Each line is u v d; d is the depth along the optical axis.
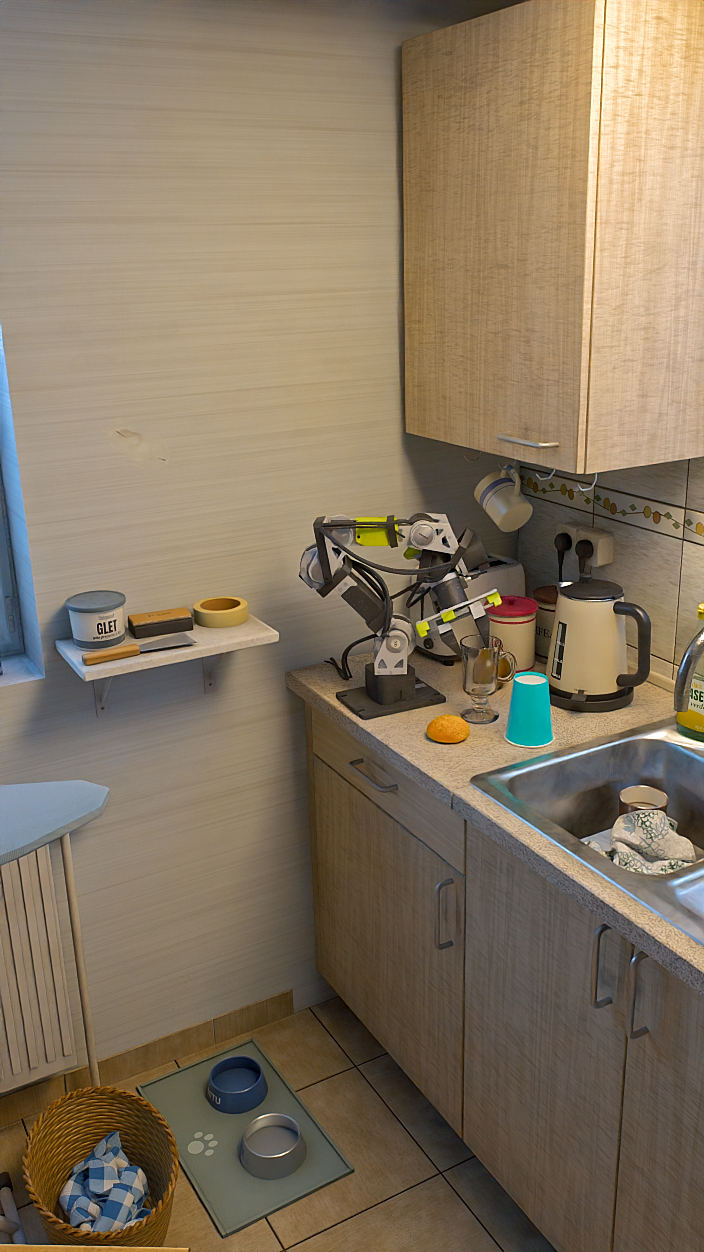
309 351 2.101
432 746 1.913
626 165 1.658
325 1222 1.994
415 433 2.186
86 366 1.900
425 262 2.047
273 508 2.155
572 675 2.033
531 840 1.605
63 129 1.778
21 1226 1.978
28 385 1.861
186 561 2.094
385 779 2.048
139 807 2.191
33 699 2.019
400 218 2.119
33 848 1.616
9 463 1.953
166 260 1.918
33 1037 2.110
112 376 1.927
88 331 1.885
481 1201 2.030
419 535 1.964
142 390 1.961
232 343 2.020
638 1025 1.508
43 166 1.778
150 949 2.297
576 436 1.762
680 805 1.894
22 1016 2.087
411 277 2.097
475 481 2.380
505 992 1.804
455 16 2.060
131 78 1.808
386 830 2.083
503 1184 1.929
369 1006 2.303
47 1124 2.061
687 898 1.465
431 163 1.974
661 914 1.417
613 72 1.601
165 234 1.905
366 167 2.055
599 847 1.787
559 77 1.648
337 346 2.127
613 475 2.167
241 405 2.062
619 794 1.865
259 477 2.122
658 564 2.101
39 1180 2.002
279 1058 2.400
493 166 1.822
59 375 1.882
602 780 1.898
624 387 1.777
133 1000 2.311
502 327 1.879
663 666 2.139
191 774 2.229
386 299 2.152
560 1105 1.719
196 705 2.191
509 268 1.834
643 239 1.713
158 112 1.843
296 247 2.030
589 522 2.255
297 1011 2.545
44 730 2.046
